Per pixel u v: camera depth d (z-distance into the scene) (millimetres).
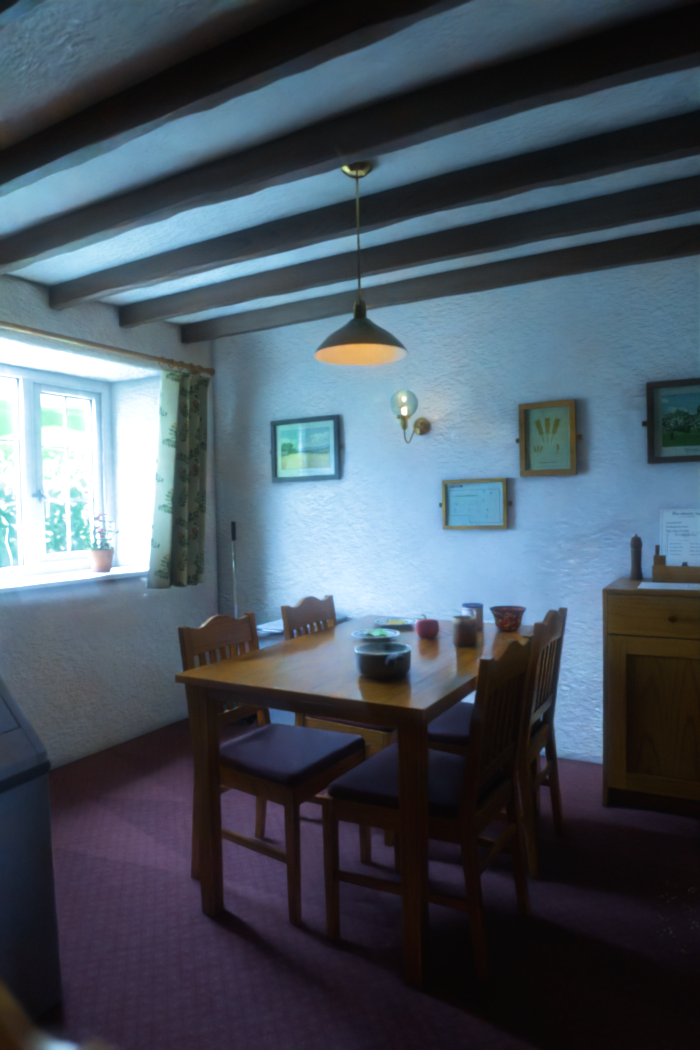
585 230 2440
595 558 3146
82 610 3390
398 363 3603
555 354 3198
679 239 2673
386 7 1338
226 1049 1503
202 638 2282
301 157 1939
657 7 1445
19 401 3476
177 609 3964
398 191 2304
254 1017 1604
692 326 2905
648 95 1775
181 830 2592
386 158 2105
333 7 1398
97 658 3469
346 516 3794
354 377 3734
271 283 3104
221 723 2300
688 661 2547
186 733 3741
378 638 2440
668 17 1458
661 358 2971
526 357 3265
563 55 1574
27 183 1984
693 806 2591
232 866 2320
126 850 2437
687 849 2343
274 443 3981
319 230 2464
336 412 3796
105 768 3238
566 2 1435
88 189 2259
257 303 3606
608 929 1911
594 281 3098
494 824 2590
